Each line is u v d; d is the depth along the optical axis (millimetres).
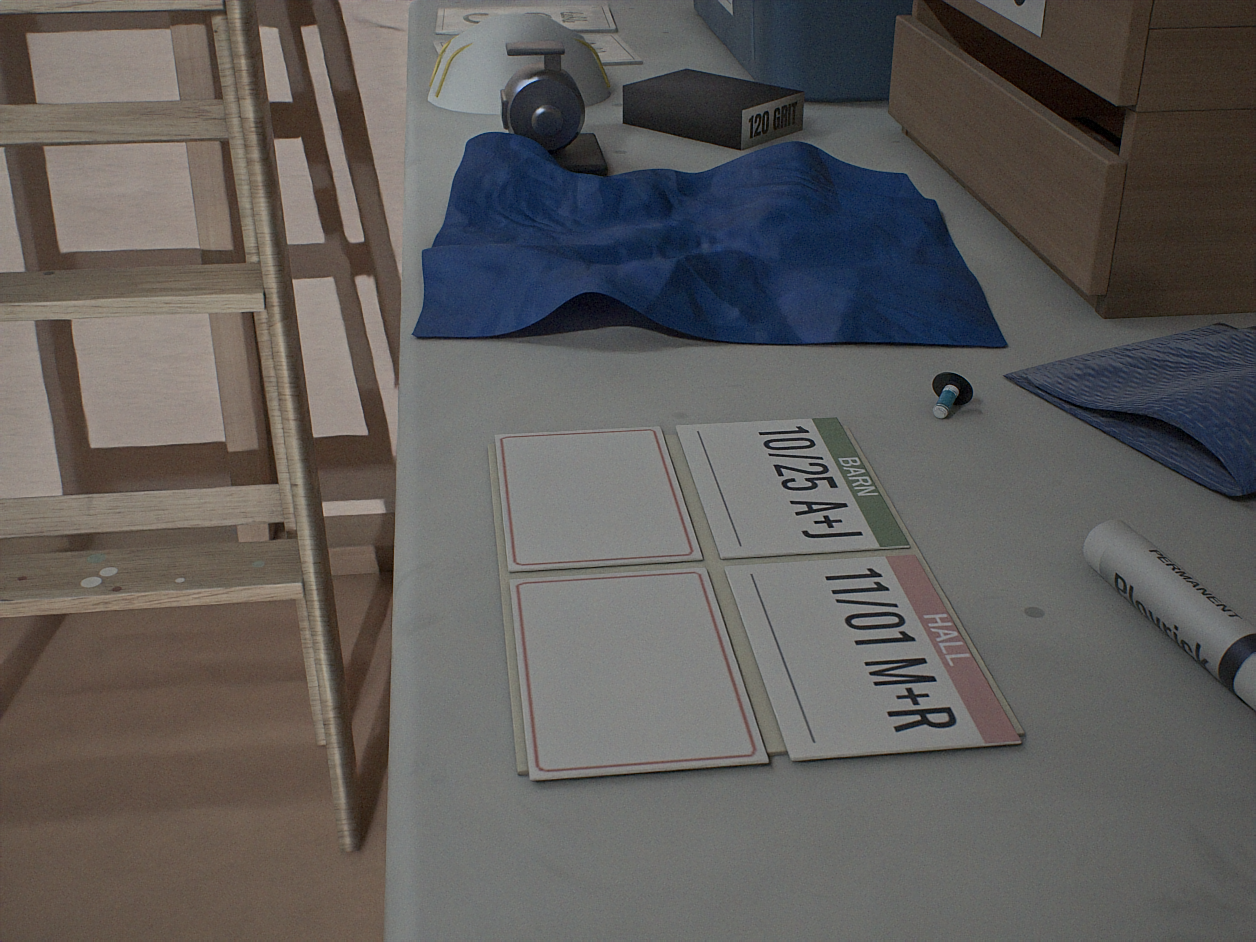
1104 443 579
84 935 1356
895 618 465
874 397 616
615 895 363
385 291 1829
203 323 1820
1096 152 670
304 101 1714
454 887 365
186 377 1849
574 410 604
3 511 1526
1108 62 649
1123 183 662
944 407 596
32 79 1667
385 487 1951
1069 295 719
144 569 1421
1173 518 527
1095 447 576
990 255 769
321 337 1846
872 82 1039
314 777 1552
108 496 1539
